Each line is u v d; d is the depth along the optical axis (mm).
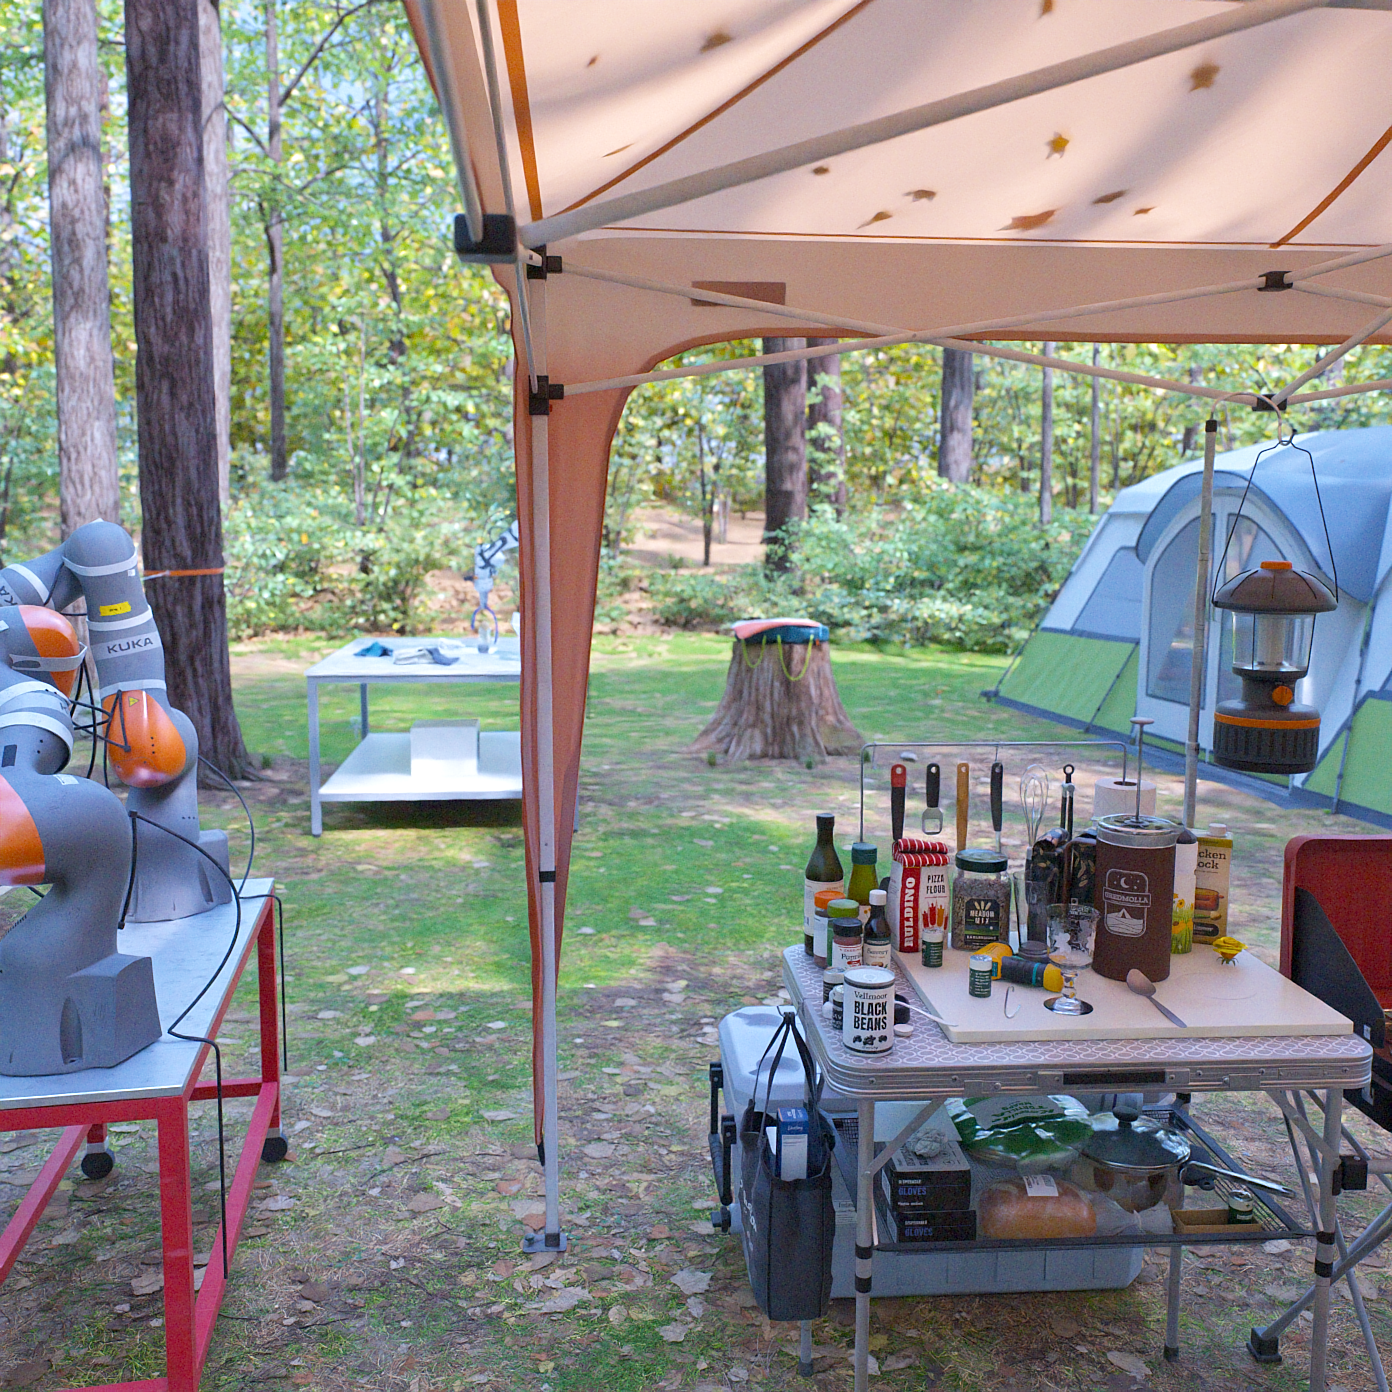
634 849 6258
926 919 2288
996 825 2390
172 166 7309
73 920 2102
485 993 4373
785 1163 2093
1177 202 2510
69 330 10689
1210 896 2341
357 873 5824
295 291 35528
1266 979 2180
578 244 2624
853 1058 1893
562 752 2772
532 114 1865
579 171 2245
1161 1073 1894
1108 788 2365
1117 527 10394
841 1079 1881
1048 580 17132
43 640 2335
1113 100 2217
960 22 2090
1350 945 2320
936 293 2695
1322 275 2760
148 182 7291
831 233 2624
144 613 2830
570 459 2686
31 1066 2063
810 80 2206
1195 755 2410
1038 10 2062
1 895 2990
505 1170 3202
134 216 7347
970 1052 1918
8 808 2047
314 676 6359
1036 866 2304
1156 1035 1975
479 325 49918
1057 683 10466
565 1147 3320
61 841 2064
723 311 2670
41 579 2754
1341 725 7359
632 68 1753
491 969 4605
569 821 2787
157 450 7419
